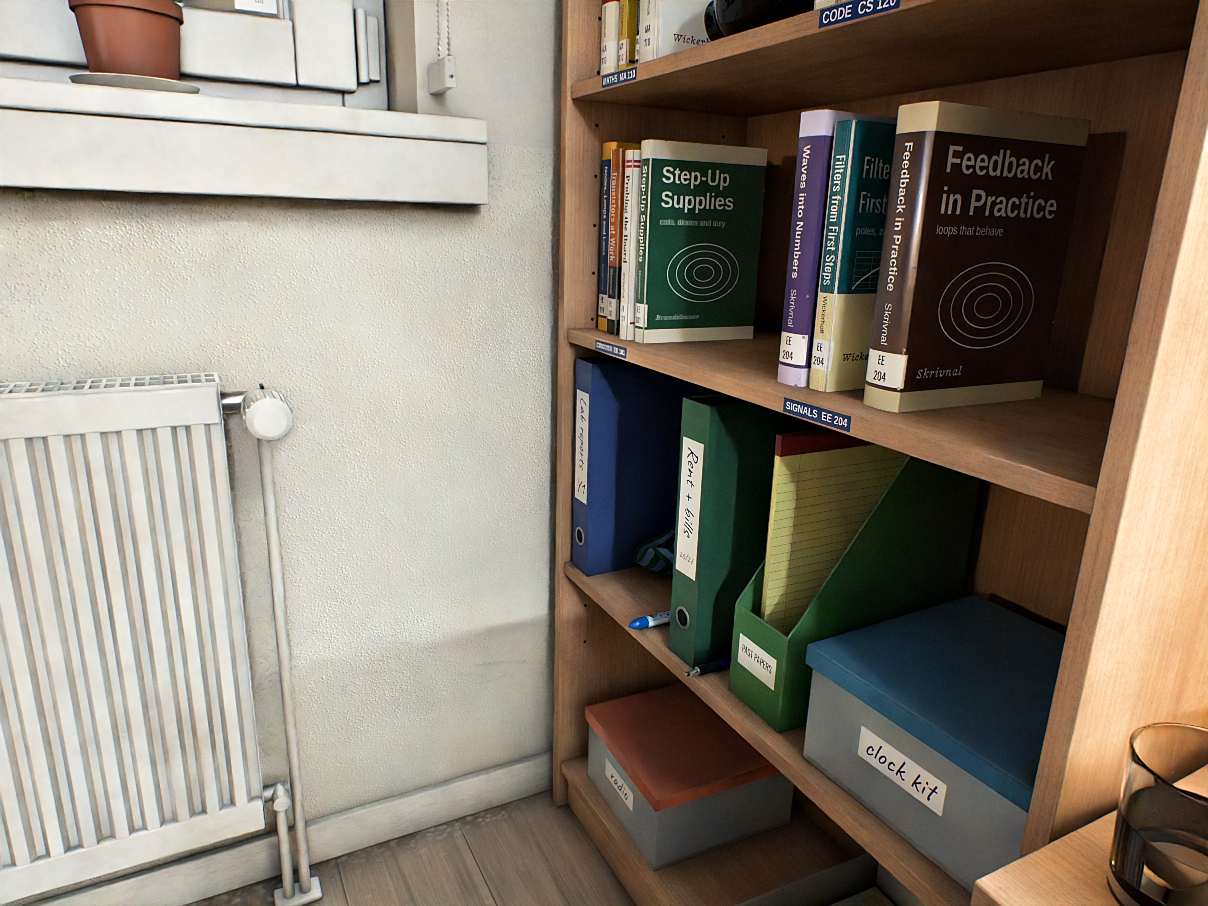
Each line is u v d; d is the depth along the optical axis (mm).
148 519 905
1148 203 709
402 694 1229
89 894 1074
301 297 1015
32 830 942
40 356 905
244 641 999
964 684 703
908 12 582
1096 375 766
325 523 1104
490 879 1202
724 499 903
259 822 1062
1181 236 427
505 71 1058
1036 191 678
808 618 806
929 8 570
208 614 970
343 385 1067
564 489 1199
